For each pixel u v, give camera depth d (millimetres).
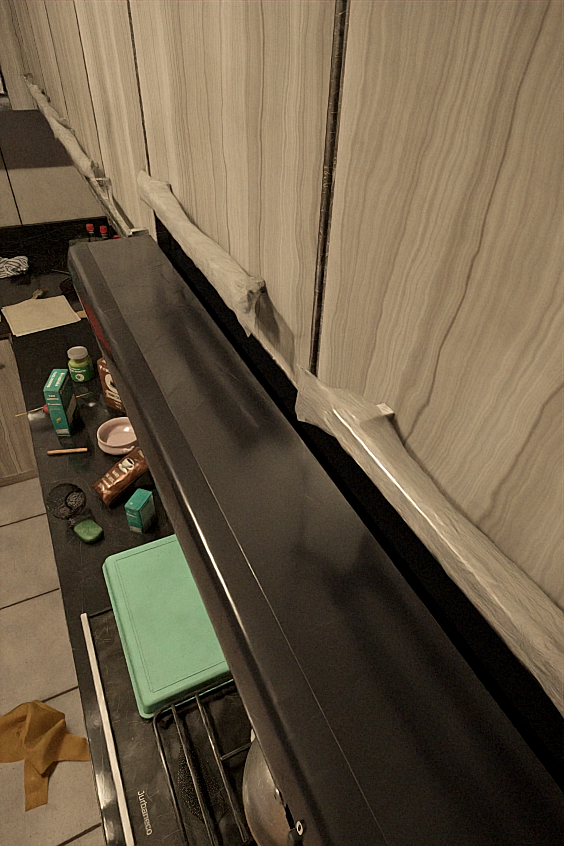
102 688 1005
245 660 316
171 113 588
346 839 250
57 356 1850
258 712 304
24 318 2026
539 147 204
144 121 694
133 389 502
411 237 282
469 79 225
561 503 237
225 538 372
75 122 1212
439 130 247
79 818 1548
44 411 1607
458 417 284
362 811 257
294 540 372
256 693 305
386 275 309
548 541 249
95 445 1522
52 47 1226
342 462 470
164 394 491
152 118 658
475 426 274
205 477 414
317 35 313
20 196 2346
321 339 402
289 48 343
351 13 282
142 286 650
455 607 367
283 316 455
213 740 925
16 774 1624
